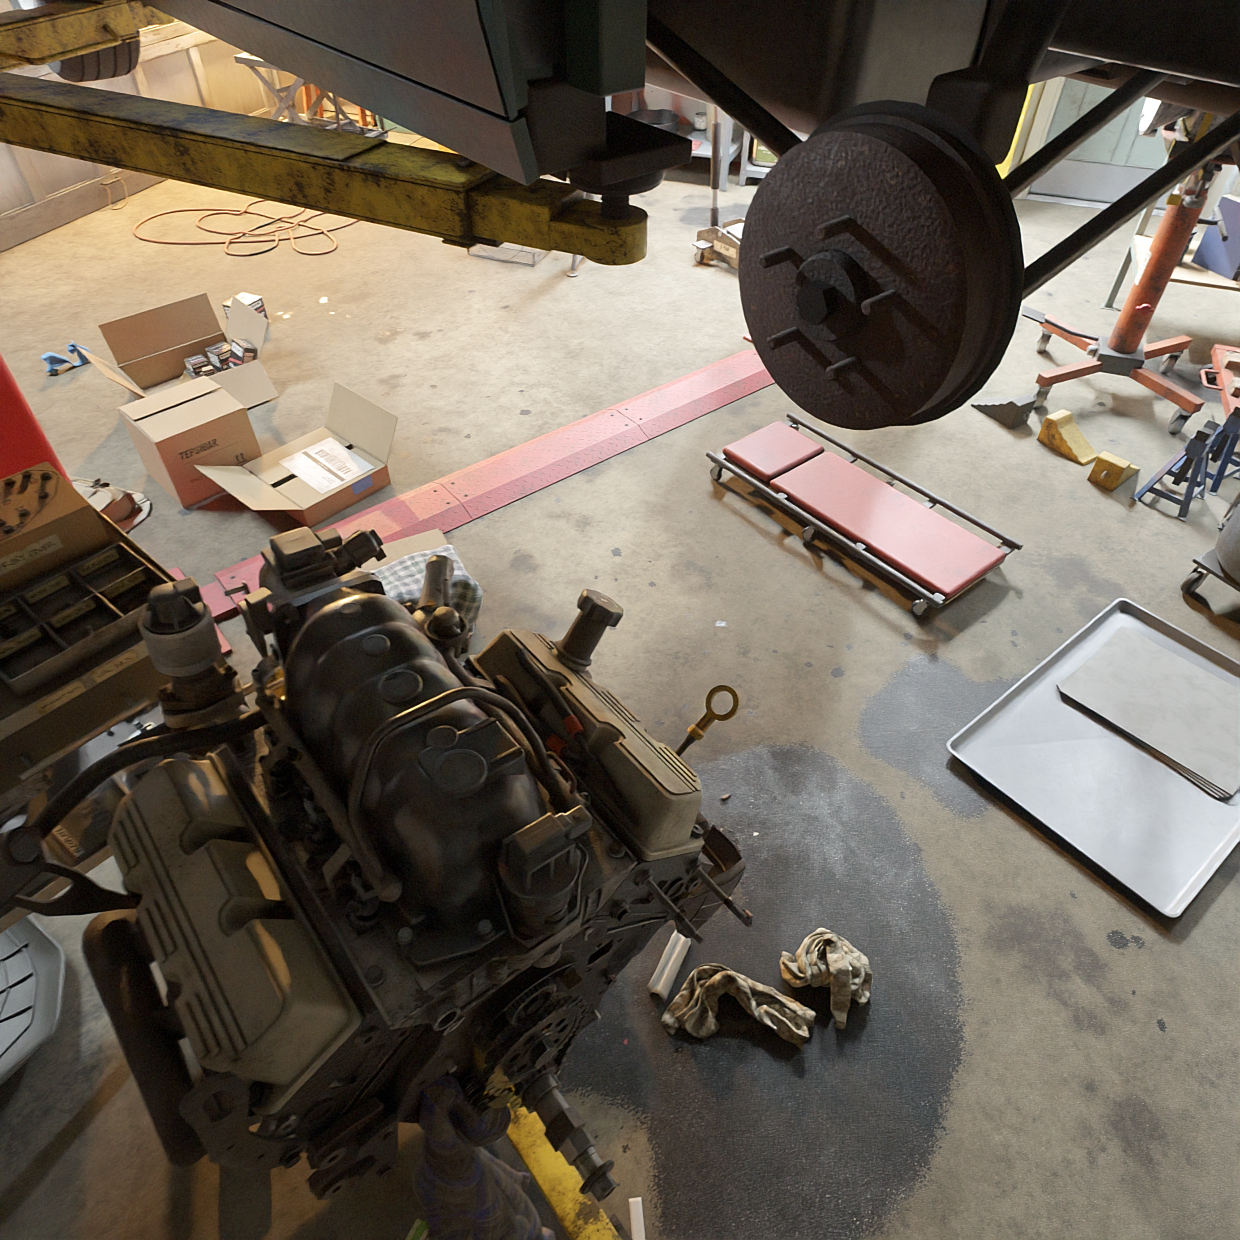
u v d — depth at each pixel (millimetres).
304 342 3820
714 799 2122
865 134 620
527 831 760
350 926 835
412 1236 1483
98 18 1924
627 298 4158
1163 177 818
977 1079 1668
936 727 2286
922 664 2449
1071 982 1803
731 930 1881
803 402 778
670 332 3906
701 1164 1563
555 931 827
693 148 5188
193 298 3503
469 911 824
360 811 793
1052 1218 1507
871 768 2190
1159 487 3067
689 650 2484
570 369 3658
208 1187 1534
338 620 894
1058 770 2187
